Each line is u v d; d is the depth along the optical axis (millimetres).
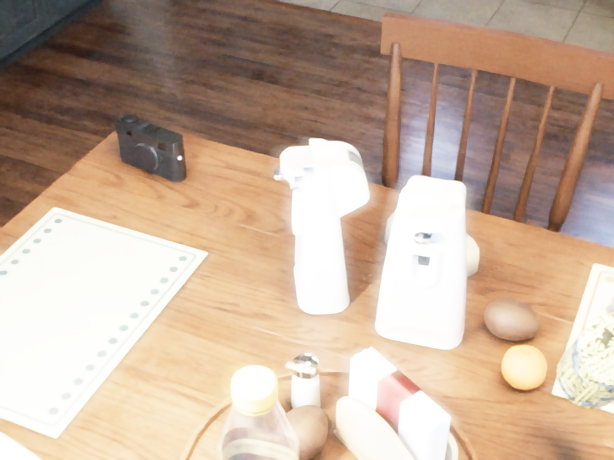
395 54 1866
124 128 1648
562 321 1387
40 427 1227
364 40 3677
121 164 1696
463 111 3275
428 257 1259
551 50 1751
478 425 1237
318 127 3194
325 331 1371
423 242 1198
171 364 1320
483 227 1558
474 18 3824
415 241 1201
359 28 3755
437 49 1840
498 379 1299
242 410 923
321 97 3345
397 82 1890
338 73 3477
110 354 1327
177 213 1585
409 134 3162
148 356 1332
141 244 1514
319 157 1289
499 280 1457
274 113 3262
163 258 1488
